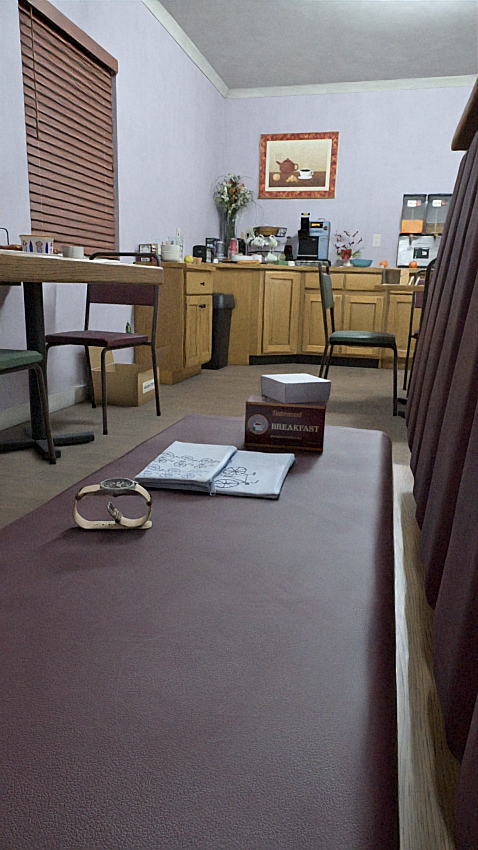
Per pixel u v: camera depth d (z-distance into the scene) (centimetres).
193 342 429.3
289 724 36.4
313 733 35.7
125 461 88.1
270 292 522.0
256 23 429.0
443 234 97.2
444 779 41.7
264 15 416.1
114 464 86.5
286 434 97.3
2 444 243.4
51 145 307.1
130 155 389.5
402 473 110.6
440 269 87.8
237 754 34.2
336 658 43.0
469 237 59.2
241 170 590.6
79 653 43.1
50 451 229.3
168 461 83.3
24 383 296.3
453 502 42.2
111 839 28.9
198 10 411.9
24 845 28.6
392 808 32.7
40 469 224.2
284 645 44.6
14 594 50.4
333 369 528.4
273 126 573.9
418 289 297.3
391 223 566.0
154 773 32.8
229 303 499.8
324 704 38.2
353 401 380.2
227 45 469.3
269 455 89.8
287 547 60.7
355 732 35.9
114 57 357.9
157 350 346.0
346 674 41.2
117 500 72.1
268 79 542.3
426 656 55.5
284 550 60.0
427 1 390.3
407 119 543.2
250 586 53.0
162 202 448.8
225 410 340.5
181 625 47.0
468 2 390.4
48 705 37.9
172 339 412.4
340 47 466.6
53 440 253.8
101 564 56.4
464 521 34.1
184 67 469.1
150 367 353.5
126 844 28.6
